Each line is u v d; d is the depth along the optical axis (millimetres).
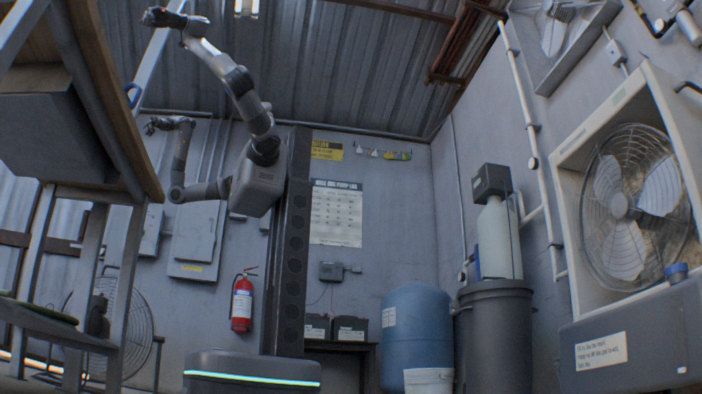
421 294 2845
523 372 1441
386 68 3434
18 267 2918
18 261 2937
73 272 3078
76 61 801
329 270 3325
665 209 802
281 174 1630
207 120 3705
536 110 2229
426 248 3619
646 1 1277
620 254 967
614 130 1025
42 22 706
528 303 1569
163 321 2953
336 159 3791
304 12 2989
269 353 1461
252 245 3336
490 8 2575
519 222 2204
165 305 3004
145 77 1856
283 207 1665
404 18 3044
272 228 1731
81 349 1252
